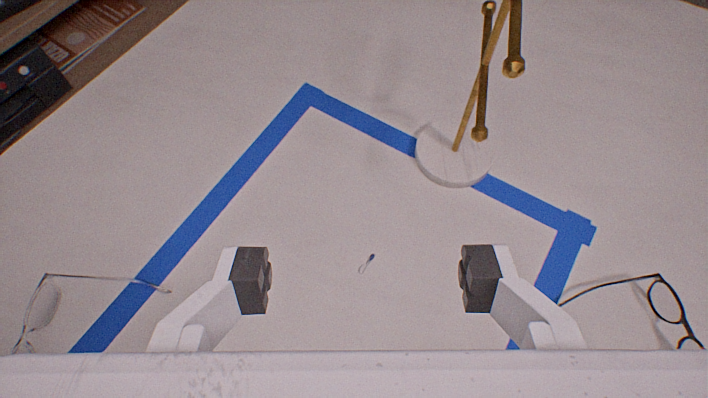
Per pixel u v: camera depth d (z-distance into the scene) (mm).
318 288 599
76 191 660
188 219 642
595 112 745
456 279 608
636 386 105
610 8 862
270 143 705
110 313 579
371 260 618
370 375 108
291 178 677
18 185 663
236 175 677
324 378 108
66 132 708
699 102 758
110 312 580
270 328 573
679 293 604
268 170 683
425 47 808
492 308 151
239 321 577
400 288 601
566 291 603
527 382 106
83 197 656
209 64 780
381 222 645
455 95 757
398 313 585
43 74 993
